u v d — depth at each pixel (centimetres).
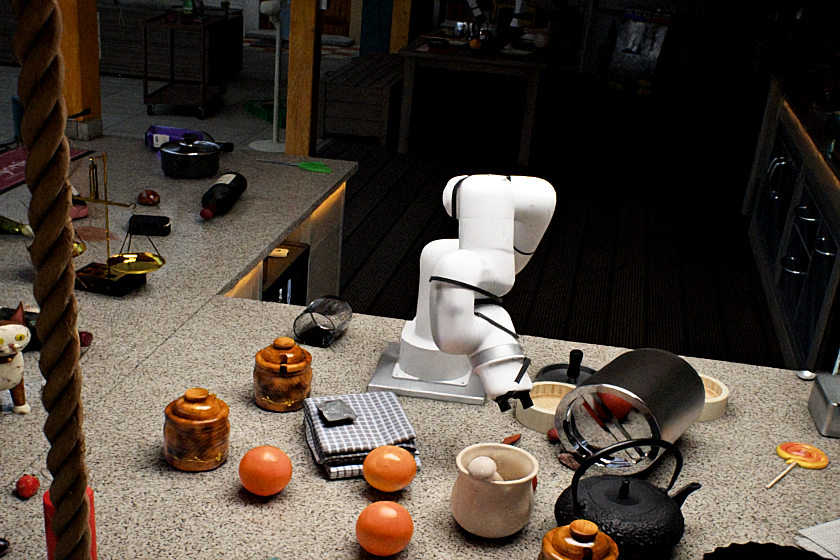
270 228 267.5
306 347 202.2
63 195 62.6
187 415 155.0
